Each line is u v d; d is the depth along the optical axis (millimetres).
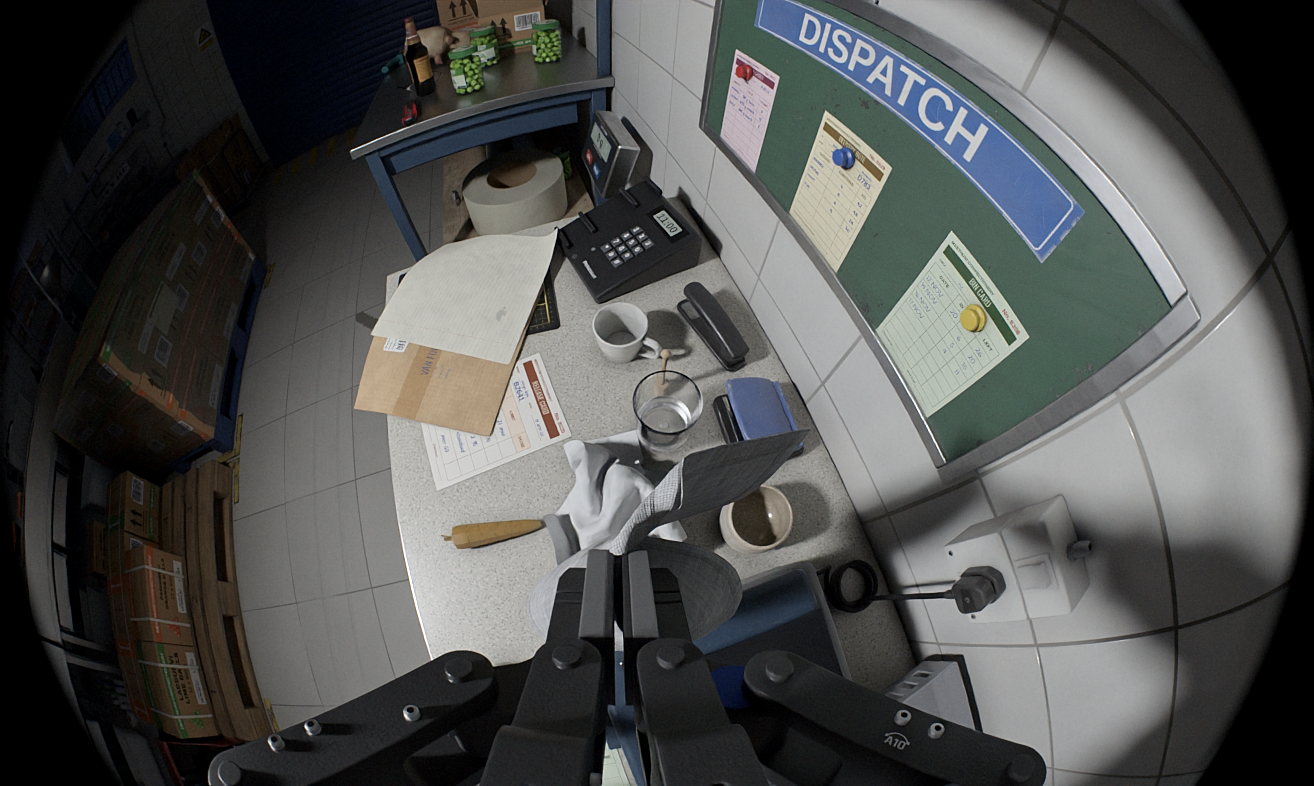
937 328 308
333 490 1203
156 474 963
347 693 896
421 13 1827
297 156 2274
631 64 761
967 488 330
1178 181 59
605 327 615
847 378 488
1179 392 102
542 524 512
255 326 1492
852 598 485
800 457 569
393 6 1642
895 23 192
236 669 801
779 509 505
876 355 394
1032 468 248
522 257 699
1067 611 175
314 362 1420
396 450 538
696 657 64
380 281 1616
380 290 1593
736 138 498
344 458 1258
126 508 639
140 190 1044
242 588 968
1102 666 149
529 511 518
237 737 576
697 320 650
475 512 511
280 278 1634
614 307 593
